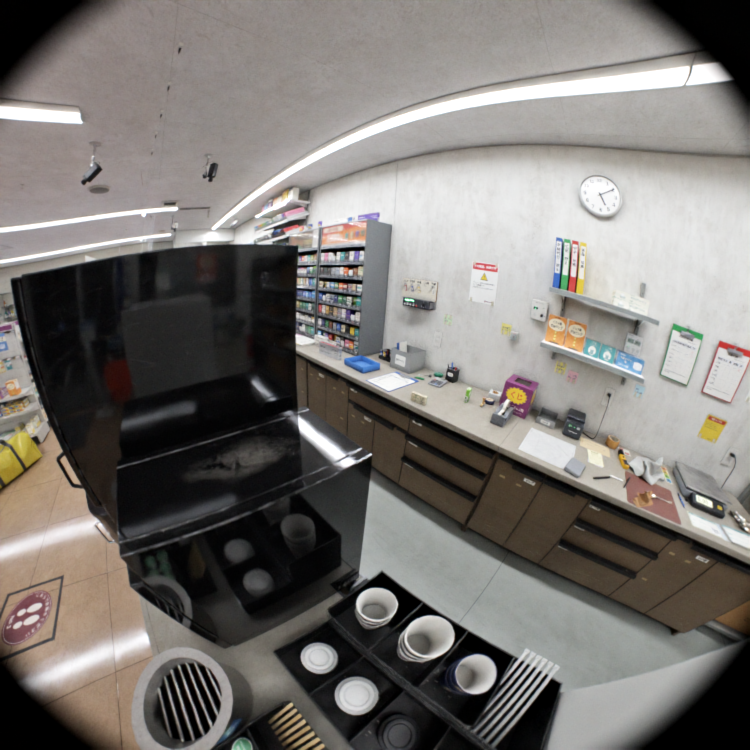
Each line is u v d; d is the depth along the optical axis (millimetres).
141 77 391
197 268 316
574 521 907
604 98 407
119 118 565
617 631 495
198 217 3574
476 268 1700
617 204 806
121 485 225
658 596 443
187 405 365
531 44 328
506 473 1214
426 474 1596
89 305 206
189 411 370
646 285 834
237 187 2461
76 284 182
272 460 350
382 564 1275
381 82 777
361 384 1880
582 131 691
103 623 437
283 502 288
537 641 633
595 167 820
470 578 1135
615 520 725
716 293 488
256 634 331
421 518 1636
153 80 437
